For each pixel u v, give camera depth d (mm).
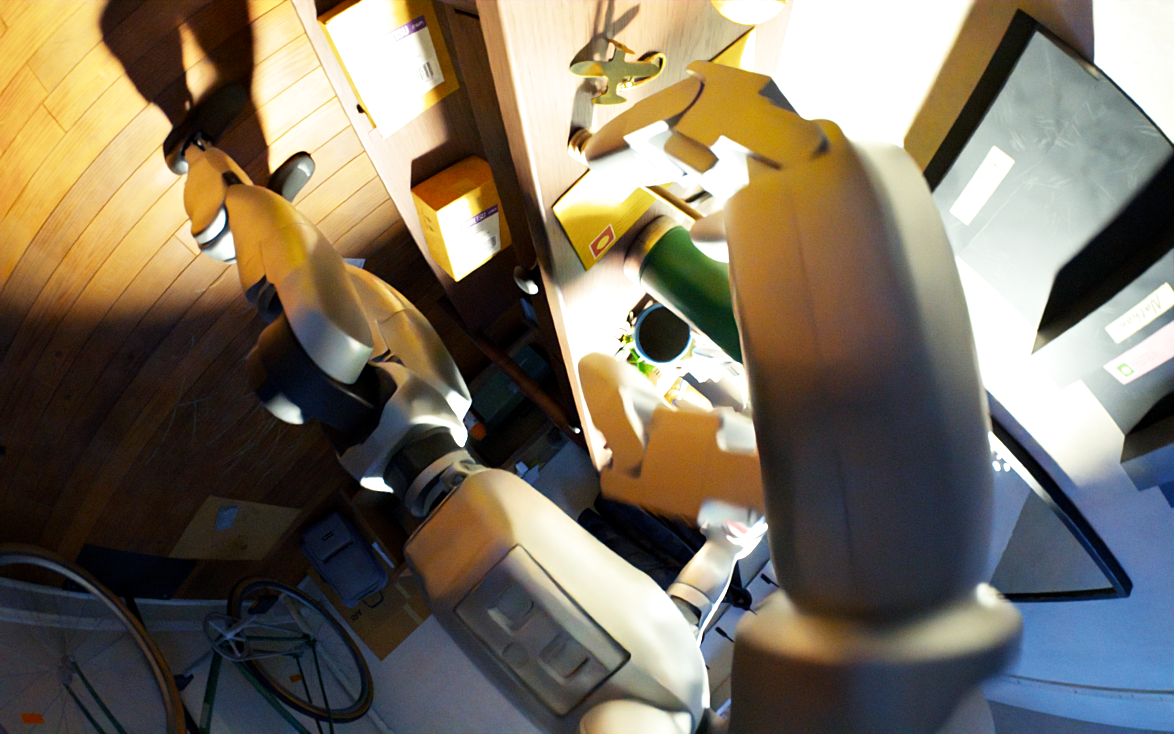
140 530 876
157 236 599
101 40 281
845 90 397
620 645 304
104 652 650
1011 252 366
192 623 1137
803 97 443
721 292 399
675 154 105
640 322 563
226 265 783
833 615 61
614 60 221
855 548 58
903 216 56
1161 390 265
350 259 1080
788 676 57
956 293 57
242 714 1019
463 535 352
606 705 255
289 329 334
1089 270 294
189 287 728
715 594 526
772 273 68
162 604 1049
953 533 51
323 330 340
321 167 839
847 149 62
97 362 588
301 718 1270
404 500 420
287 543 1596
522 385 1353
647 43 244
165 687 612
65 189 370
